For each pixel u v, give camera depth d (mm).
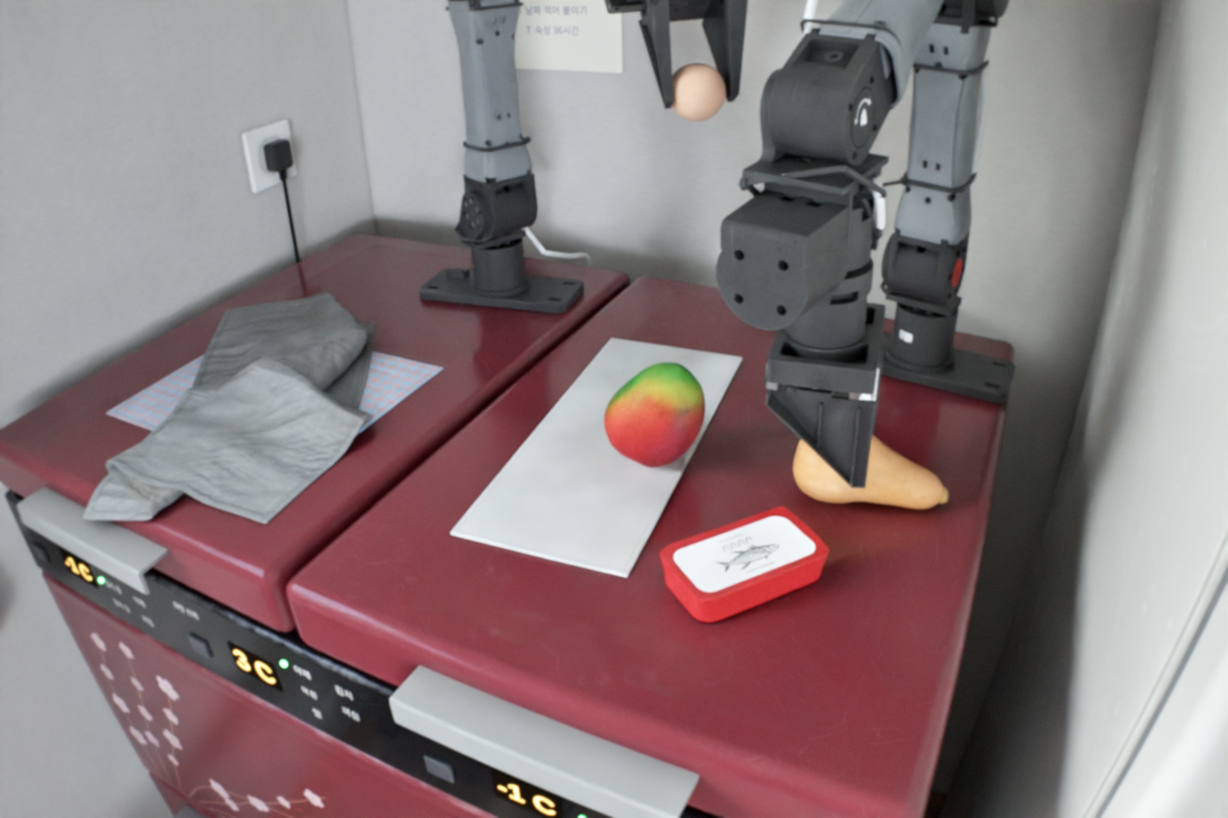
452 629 565
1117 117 820
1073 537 755
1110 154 842
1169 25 653
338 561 627
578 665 535
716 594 550
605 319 963
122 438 785
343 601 592
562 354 895
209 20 997
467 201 945
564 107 1129
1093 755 444
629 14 1024
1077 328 949
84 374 958
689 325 943
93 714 1047
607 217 1181
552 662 538
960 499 660
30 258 861
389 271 1116
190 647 754
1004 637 1198
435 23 1153
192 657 764
